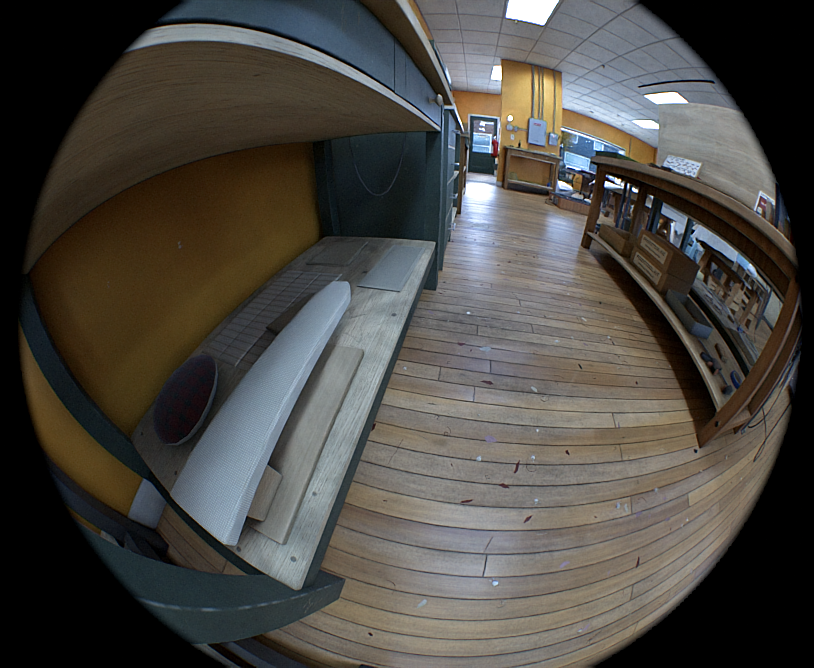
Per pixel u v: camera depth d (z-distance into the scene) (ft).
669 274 2.638
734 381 1.064
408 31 0.566
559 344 2.764
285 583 0.503
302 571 0.575
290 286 2.339
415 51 0.806
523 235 6.069
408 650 0.465
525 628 0.501
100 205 0.451
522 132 11.944
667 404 1.782
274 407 0.840
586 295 3.705
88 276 0.534
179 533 0.819
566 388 2.234
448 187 3.578
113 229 0.685
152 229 1.062
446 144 2.927
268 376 0.961
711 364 1.423
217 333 1.767
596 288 3.925
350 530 1.287
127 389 0.927
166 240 1.231
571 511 1.246
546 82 8.949
